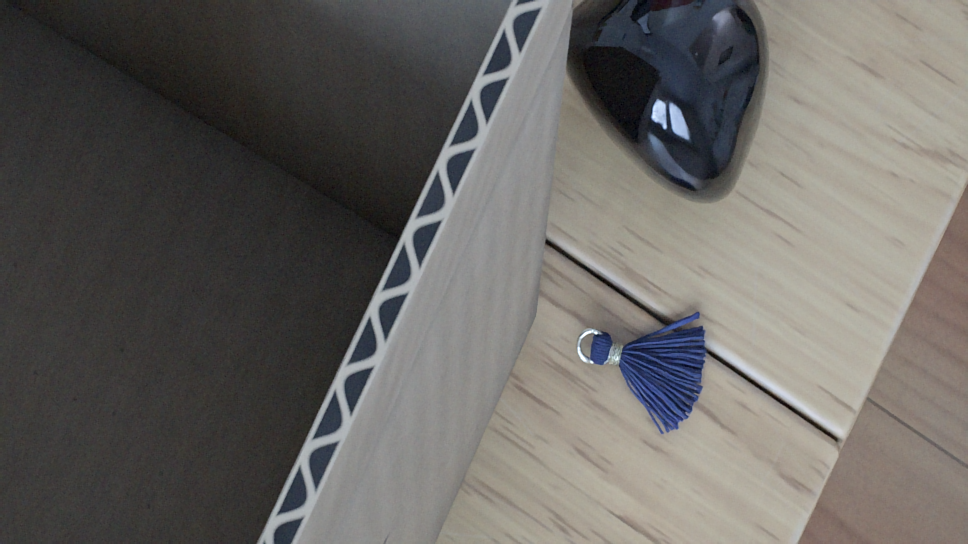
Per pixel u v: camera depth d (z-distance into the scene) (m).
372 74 0.466
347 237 0.537
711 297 0.540
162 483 0.526
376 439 0.373
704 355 0.536
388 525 0.438
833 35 0.553
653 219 0.544
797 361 0.537
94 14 0.523
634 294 0.541
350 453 0.312
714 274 0.541
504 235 0.430
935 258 1.315
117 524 0.524
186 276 0.535
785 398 0.537
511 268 0.458
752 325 0.539
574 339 0.538
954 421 1.297
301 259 0.536
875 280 0.541
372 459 0.389
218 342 0.532
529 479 0.531
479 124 0.301
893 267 0.542
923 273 0.543
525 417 0.534
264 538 0.290
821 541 1.283
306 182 0.539
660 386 0.533
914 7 0.555
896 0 0.555
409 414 0.407
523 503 0.530
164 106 0.543
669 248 0.542
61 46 0.546
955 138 0.548
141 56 0.529
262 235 0.537
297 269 0.536
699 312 0.539
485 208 0.397
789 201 0.545
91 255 0.536
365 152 0.503
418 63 0.450
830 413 0.535
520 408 0.534
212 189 0.539
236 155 0.541
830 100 0.550
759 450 0.533
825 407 0.535
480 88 0.302
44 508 0.524
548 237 0.544
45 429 0.528
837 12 0.554
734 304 0.540
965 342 1.306
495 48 0.303
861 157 0.547
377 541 0.433
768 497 0.531
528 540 0.529
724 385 0.536
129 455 0.527
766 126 0.548
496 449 0.533
